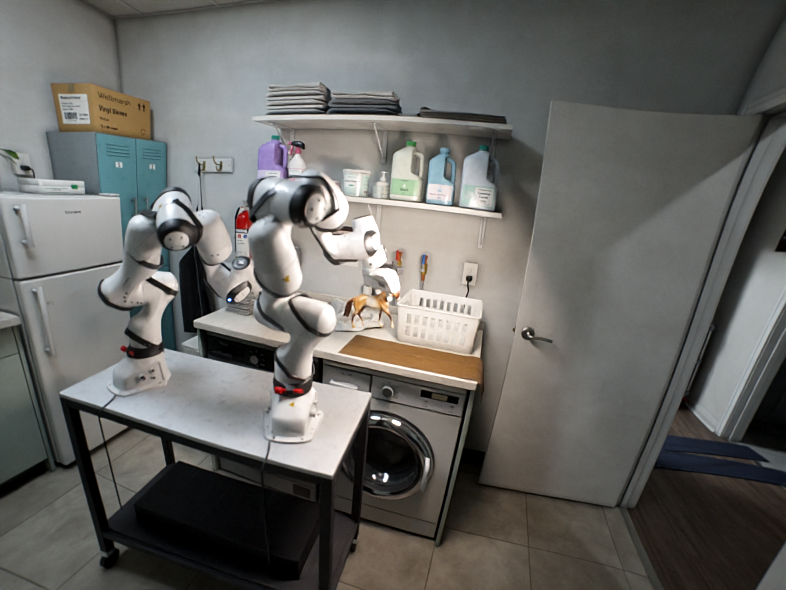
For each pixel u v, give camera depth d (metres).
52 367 1.621
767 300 2.393
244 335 1.574
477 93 1.675
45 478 1.709
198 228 1.001
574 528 1.737
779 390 2.754
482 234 1.854
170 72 2.117
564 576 1.477
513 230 1.809
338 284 2.169
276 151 1.811
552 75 1.552
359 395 1.310
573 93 1.547
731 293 2.745
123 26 2.125
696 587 1.471
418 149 1.836
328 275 2.173
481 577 1.468
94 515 1.250
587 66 1.497
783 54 1.248
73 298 1.675
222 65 2.005
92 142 1.822
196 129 2.171
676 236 1.439
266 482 1.872
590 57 1.483
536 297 1.683
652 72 1.429
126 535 1.269
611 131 1.400
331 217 0.999
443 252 1.944
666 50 1.396
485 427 2.140
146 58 2.139
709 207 1.373
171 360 1.400
